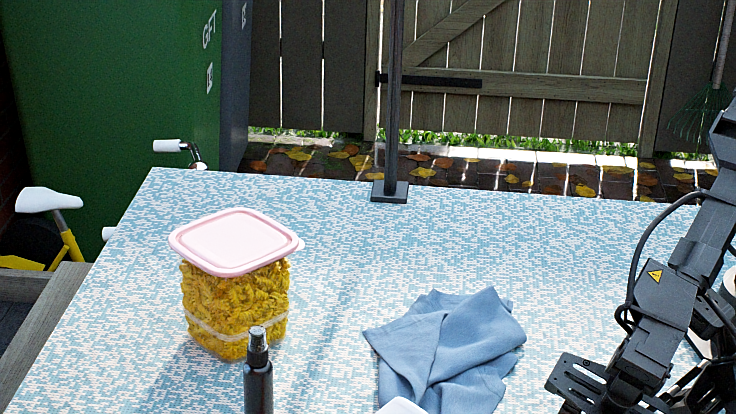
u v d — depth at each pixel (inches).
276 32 152.64
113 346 57.43
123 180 118.37
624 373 45.22
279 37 153.03
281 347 57.79
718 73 147.37
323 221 69.59
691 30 147.93
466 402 53.82
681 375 56.71
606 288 63.73
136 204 70.79
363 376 55.84
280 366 56.36
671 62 150.26
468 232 68.92
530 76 152.83
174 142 104.41
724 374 46.71
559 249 67.43
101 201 119.97
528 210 71.65
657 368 43.31
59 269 84.27
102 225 121.59
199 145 119.64
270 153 155.04
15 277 85.14
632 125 155.95
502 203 72.38
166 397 53.92
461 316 58.68
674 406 46.29
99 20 109.00
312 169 151.05
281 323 57.67
